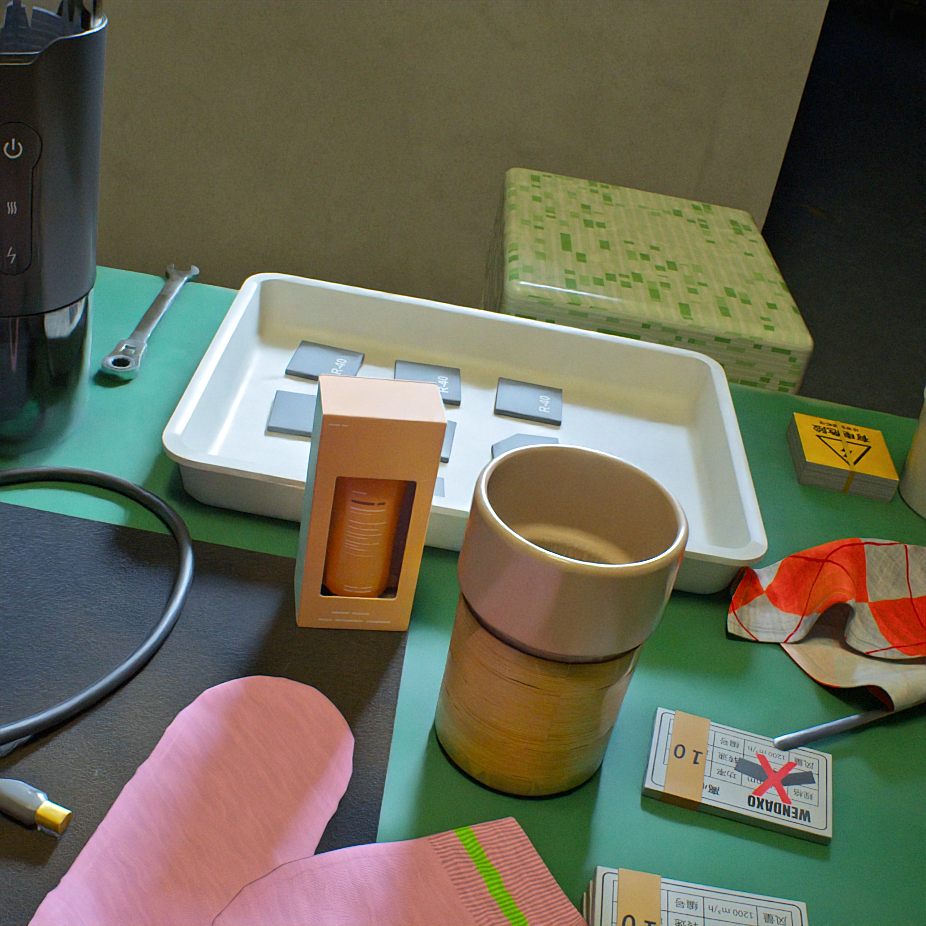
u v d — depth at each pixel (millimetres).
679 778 485
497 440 688
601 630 417
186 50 2198
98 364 690
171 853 410
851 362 2855
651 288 951
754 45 2127
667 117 2210
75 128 520
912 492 708
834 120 4948
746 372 940
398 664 519
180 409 599
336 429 474
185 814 427
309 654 514
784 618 594
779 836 473
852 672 564
